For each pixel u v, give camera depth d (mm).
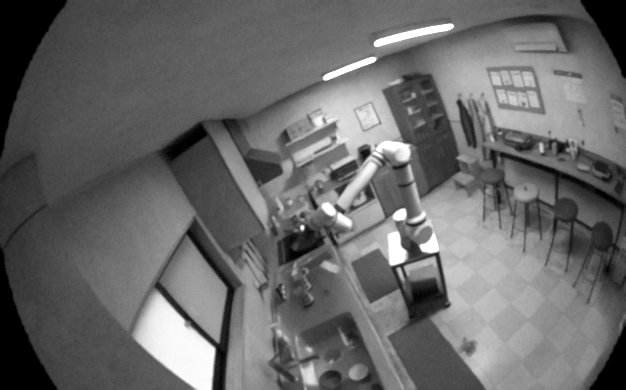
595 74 597
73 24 53
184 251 1302
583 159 1249
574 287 1187
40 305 83
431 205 3710
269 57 793
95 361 144
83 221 511
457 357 1558
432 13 902
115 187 771
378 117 3898
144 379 220
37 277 100
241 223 1589
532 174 2348
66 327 123
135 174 966
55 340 81
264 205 1978
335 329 1657
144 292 702
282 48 751
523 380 934
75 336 133
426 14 907
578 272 1251
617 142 627
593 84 710
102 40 135
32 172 129
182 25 259
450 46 2611
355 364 1381
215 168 1451
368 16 721
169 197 1240
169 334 821
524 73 1675
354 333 1624
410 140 3806
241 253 1943
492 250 2334
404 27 1110
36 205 137
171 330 851
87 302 199
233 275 1621
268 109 3561
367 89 3735
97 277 489
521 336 1307
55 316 109
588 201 1378
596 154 1065
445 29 1794
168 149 1437
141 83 350
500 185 3071
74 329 139
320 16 556
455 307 2034
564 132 1496
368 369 1304
